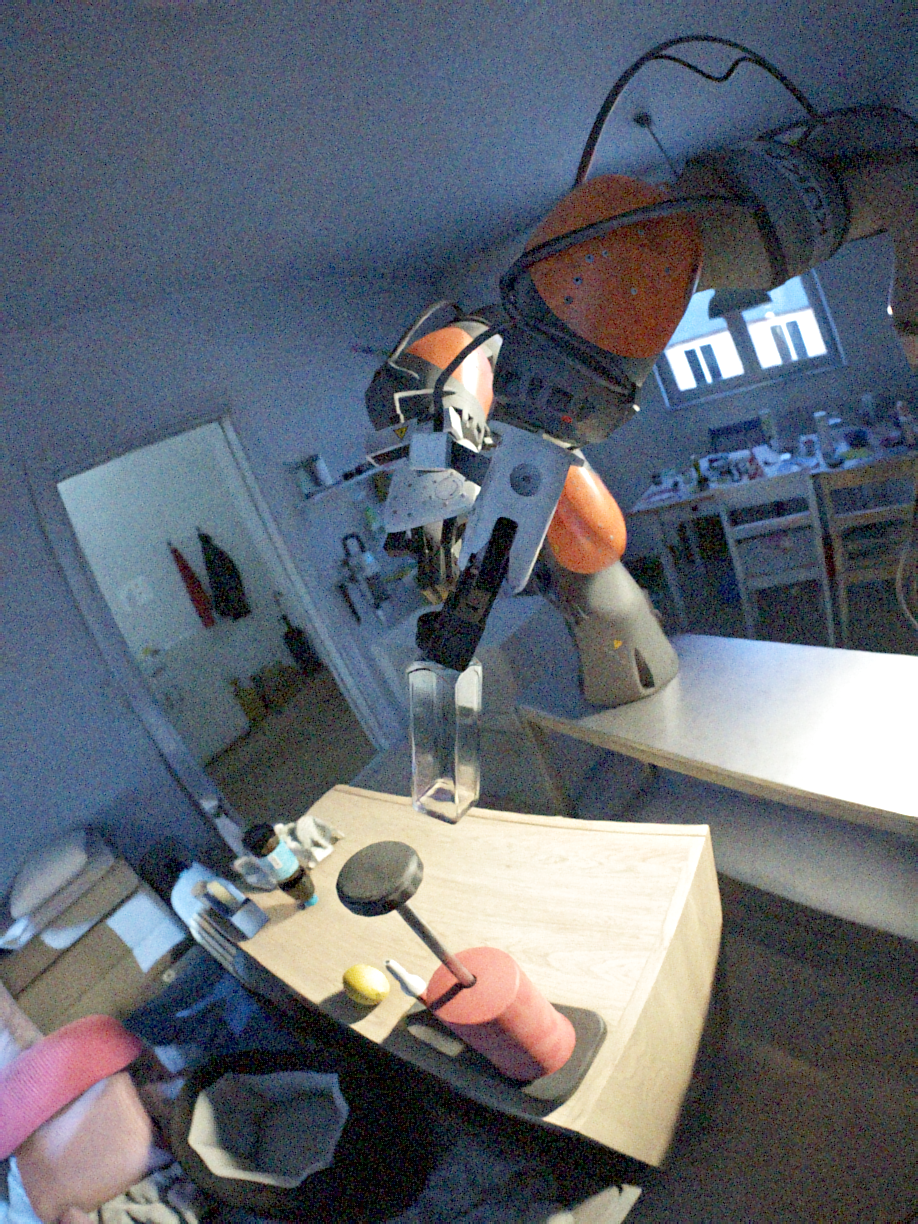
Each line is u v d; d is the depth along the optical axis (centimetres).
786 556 202.7
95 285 151.2
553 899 58.1
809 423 292.6
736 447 330.2
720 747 80.5
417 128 153.3
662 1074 43.5
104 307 171.7
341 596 275.9
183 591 399.8
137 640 360.0
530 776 194.6
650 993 40.2
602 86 144.3
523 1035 31.2
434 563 44.8
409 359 57.0
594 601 105.9
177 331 207.8
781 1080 61.6
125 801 166.2
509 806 205.7
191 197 135.0
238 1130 49.7
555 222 28.7
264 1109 58.3
